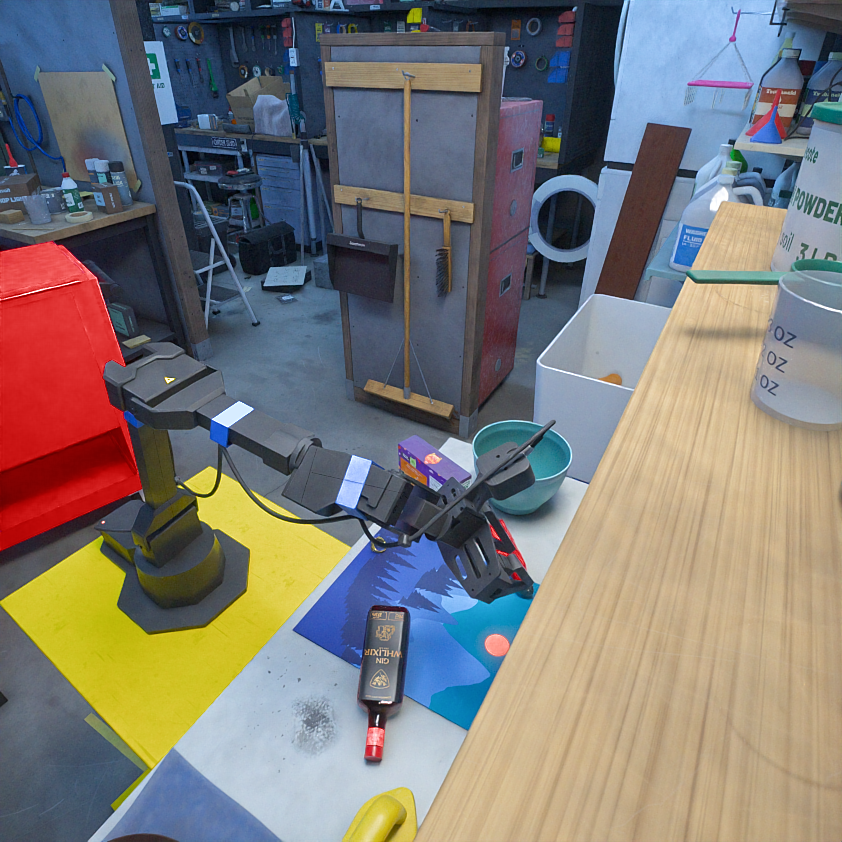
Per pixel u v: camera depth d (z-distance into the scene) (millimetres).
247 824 543
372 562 827
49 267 1700
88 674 768
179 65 4913
